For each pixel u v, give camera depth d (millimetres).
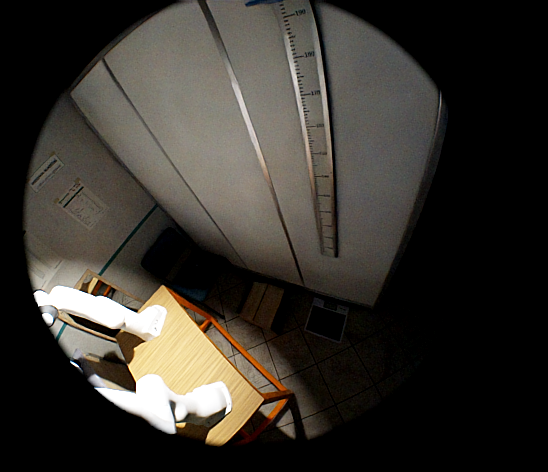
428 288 1487
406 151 541
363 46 397
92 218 1304
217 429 729
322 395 1293
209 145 891
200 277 1769
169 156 1093
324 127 591
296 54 466
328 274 1371
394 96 450
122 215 1491
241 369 1590
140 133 1038
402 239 804
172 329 1126
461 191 1891
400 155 559
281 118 645
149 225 1704
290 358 1534
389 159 585
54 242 1109
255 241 1466
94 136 1234
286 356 1554
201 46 554
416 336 1309
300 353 1535
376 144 570
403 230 773
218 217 1422
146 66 684
